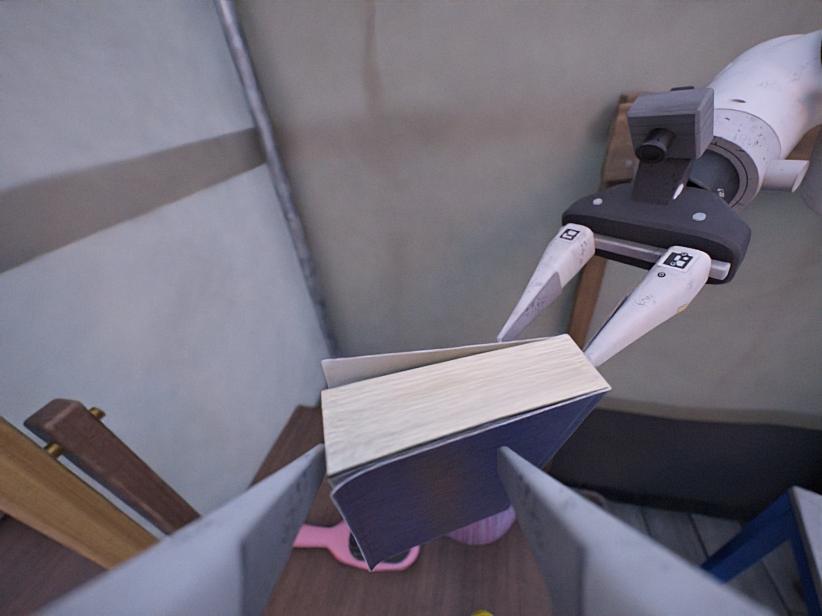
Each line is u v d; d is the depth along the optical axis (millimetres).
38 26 326
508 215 626
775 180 202
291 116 607
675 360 725
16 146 314
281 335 748
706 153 210
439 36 495
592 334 738
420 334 863
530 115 521
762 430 804
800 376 700
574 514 74
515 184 590
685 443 869
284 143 641
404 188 640
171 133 463
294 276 777
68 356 359
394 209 671
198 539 63
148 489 334
